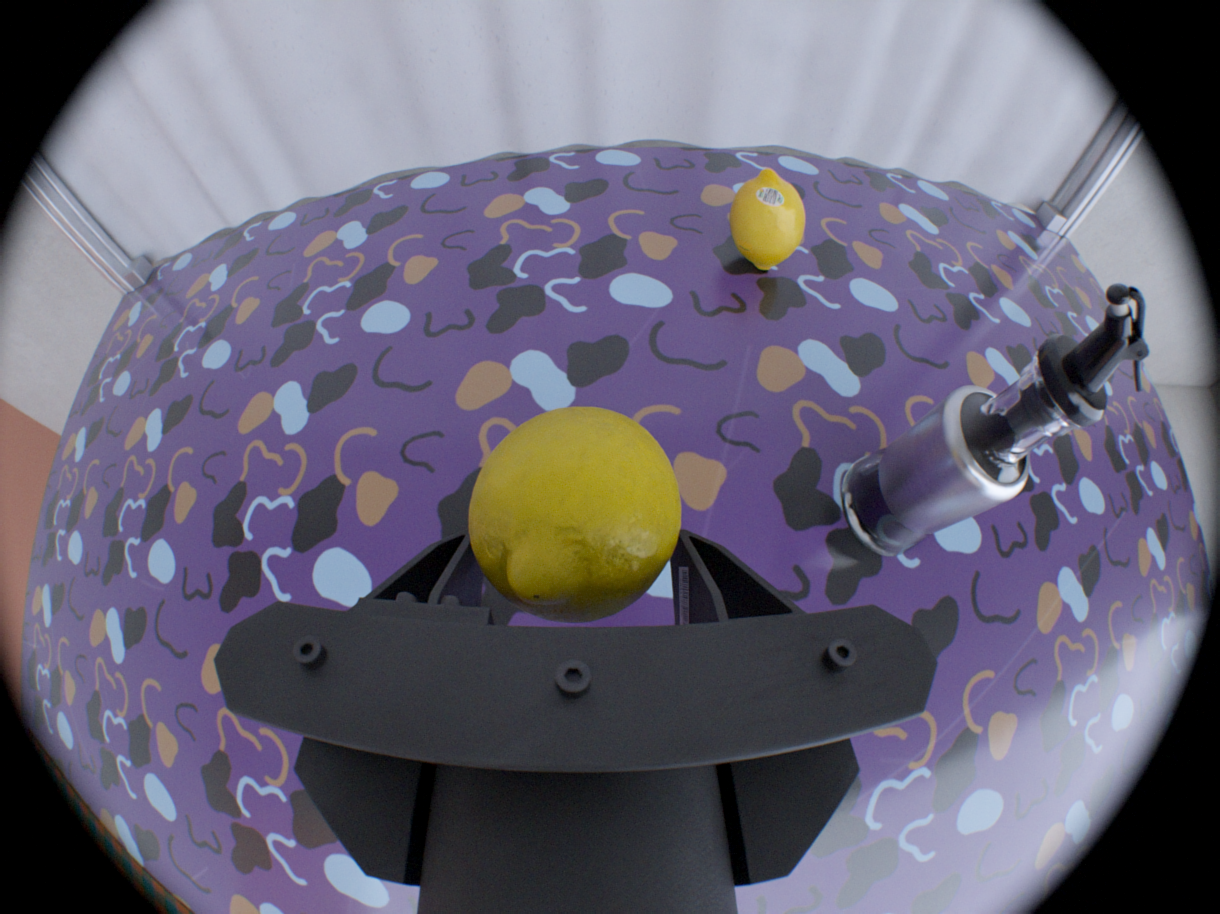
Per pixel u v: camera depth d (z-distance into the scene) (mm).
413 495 284
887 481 220
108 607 246
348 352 337
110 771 177
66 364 651
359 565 266
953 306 339
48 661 212
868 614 59
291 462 298
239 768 202
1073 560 231
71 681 208
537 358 323
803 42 313
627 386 310
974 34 228
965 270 361
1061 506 252
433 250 381
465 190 421
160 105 248
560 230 381
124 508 288
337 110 354
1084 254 568
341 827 52
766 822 57
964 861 152
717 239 370
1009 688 202
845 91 350
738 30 300
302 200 519
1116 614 203
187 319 386
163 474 301
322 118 353
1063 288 361
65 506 292
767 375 310
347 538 273
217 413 323
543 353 324
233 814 185
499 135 431
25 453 769
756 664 54
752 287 345
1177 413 1053
